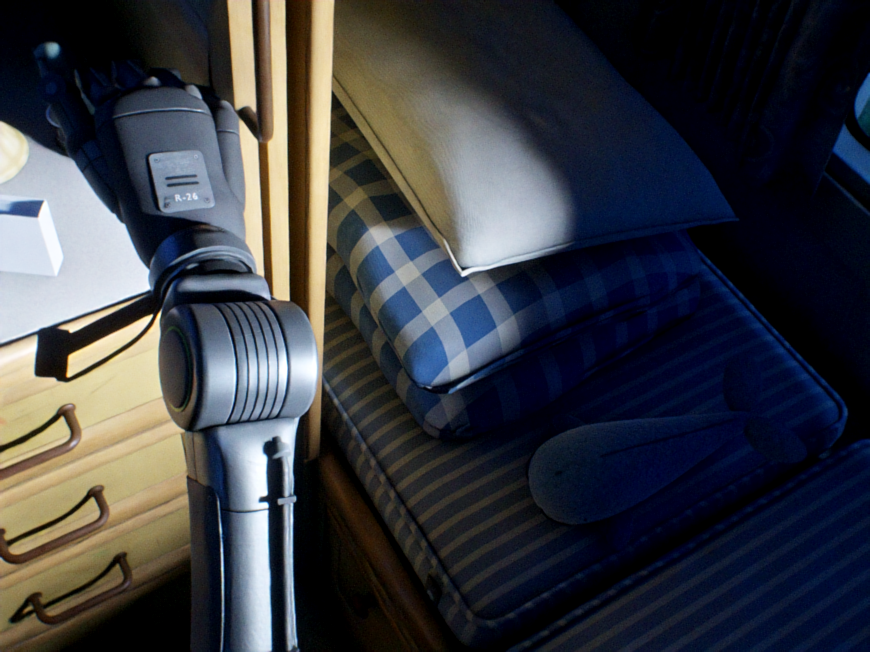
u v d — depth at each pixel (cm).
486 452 107.8
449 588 100.1
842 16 103.3
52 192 81.0
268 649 55.4
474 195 89.1
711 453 111.6
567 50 108.3
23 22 93.7
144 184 59.5
